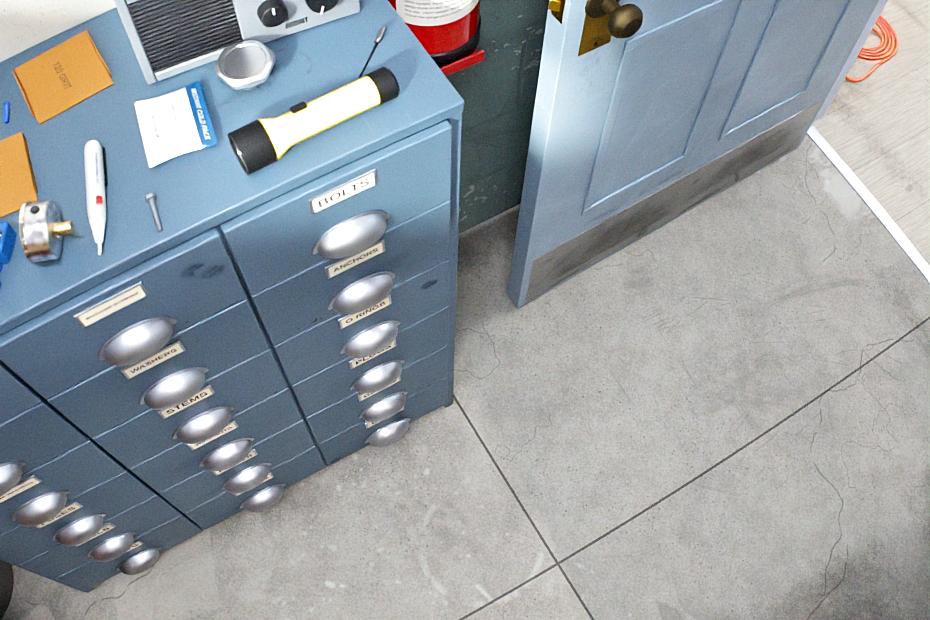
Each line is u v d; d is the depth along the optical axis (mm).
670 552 1795
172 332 1015
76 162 946
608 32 1258
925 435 1908
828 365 1984
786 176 2214
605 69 1348
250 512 1819
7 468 1074
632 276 2077
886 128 2299
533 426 1914
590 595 1755
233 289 1037
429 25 1168
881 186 2211
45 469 1149
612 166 1668
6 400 958
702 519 1826
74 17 1027
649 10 1272
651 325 2023
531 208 1645
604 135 1525
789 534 1810
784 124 2025
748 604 1744
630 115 1530
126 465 1280
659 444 1899
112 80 998
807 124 2125
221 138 960
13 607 1705
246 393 1296
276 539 1795
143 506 1451
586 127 1476
